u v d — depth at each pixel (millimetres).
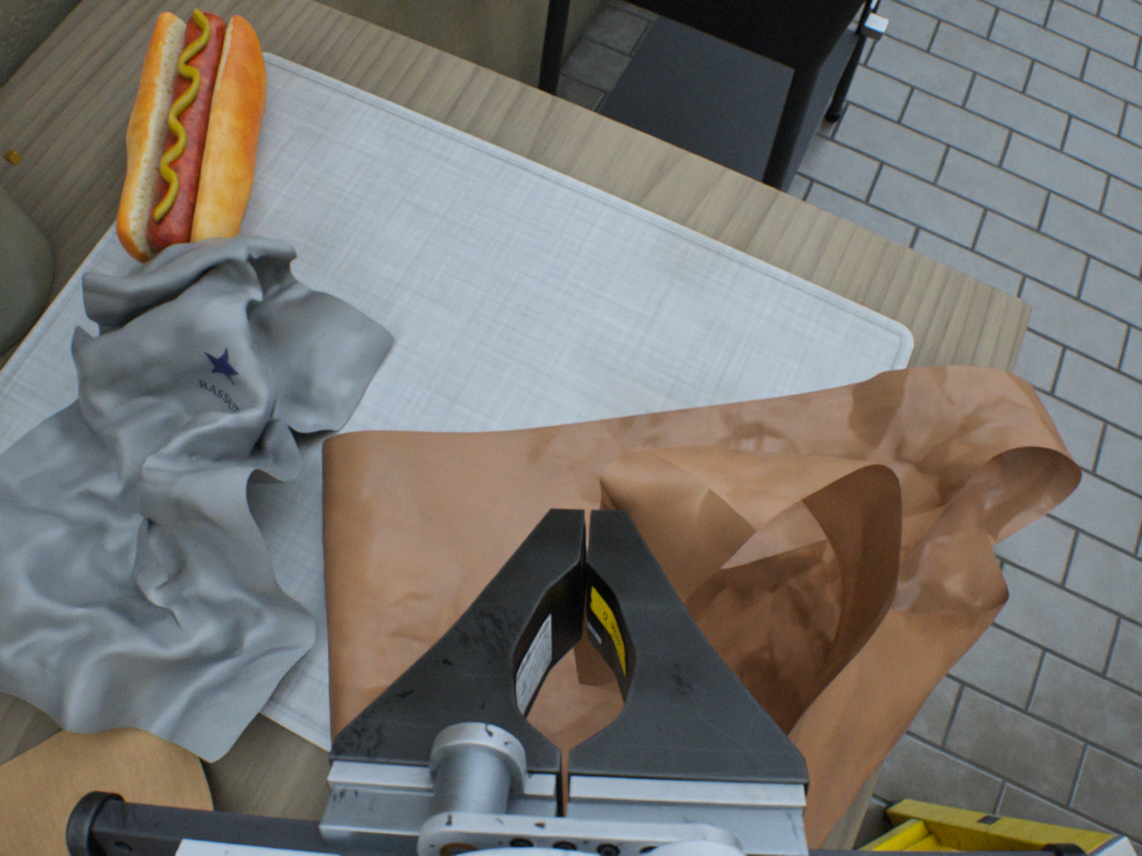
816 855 135
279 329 390
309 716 353
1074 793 1098
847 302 428
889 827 1080
